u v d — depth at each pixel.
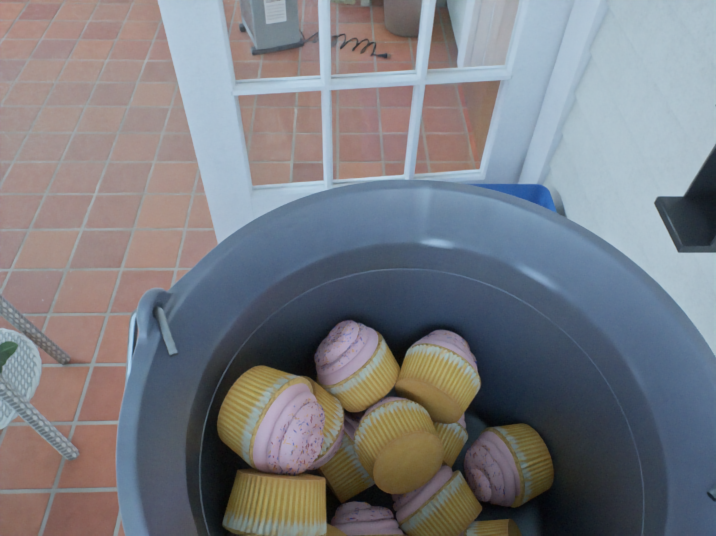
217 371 0.368
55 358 1.479
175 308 0.331
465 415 0.532
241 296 0.373
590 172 1.195
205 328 0.351
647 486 0.331
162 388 0.313
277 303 0.405
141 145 2.080
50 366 1.512
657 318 0.341
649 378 0.343
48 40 2.512
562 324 0.401
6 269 1.712
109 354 1.535
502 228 0.398
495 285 0.425
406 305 0.465
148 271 1.715
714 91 0.807
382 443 0.396
